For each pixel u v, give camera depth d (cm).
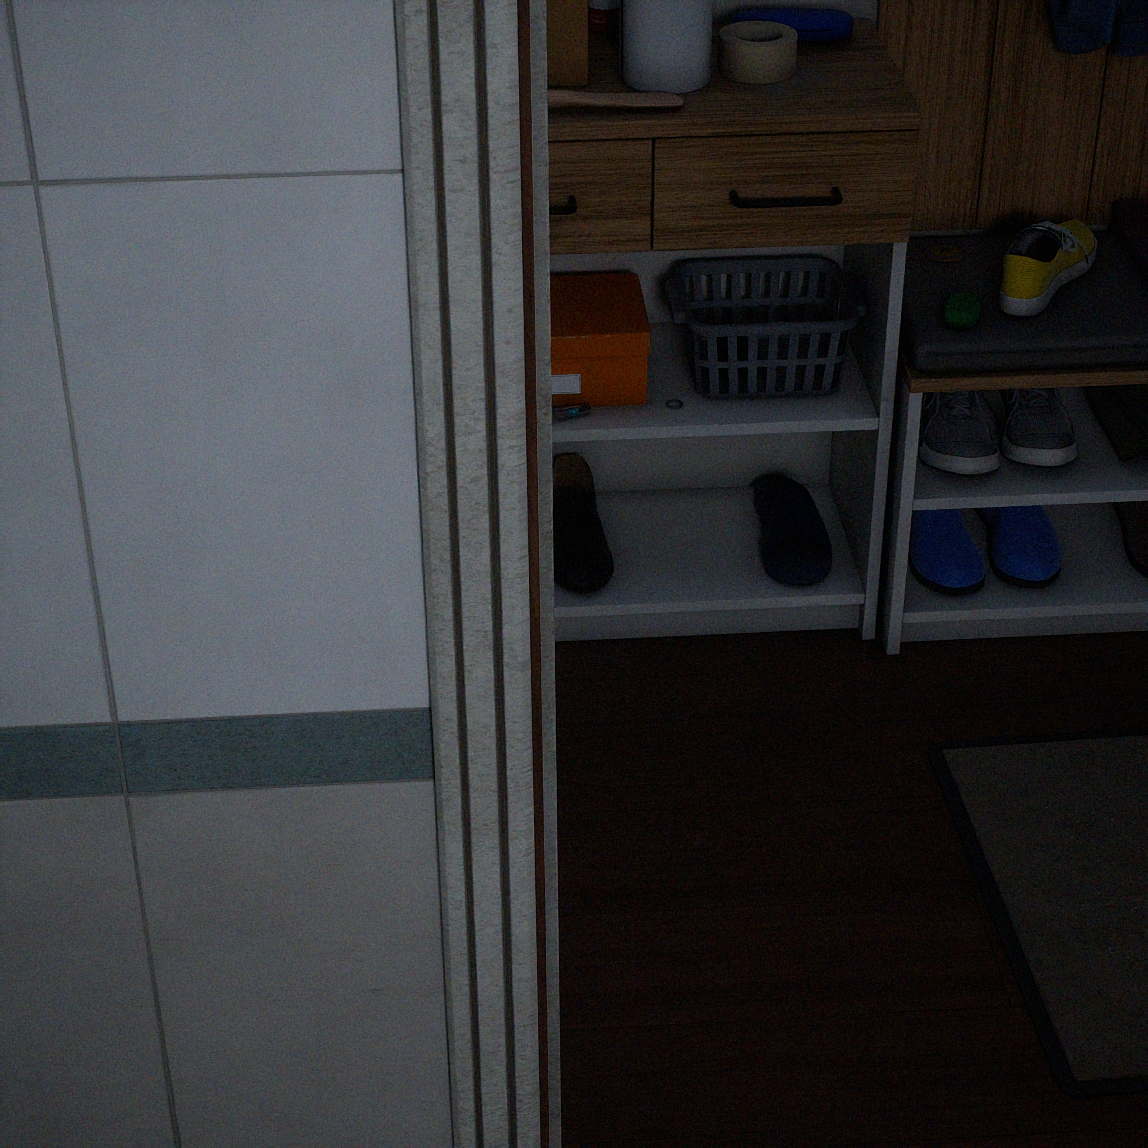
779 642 314.9
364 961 167.8
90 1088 173.0
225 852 161.1
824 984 256.3
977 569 311.9
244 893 163.3
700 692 304.9
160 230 134.4
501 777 157.9
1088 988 254.2
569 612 309.4
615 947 261.8
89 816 158.4
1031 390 308.6
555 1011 178.2
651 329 318.5
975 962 259.3
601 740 295.8
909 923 265.0
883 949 261.2
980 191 313.2
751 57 276.2
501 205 133.6
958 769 288.6
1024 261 288.8
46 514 144.6
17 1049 170.2
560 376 296.1
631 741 295.6
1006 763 289.6
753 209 275.8
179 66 129.0
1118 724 298.1
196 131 131.2
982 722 298.7
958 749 292.2
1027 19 300.0
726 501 332.7
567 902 268.5
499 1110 175.2
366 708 155.0
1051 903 266.5
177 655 151.4
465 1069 172.4
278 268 136.4
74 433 141.8
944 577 311.2
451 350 138.4
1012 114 307.3
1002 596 312.3
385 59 129.6
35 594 147.9
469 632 150.1
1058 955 258.9
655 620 314.6
